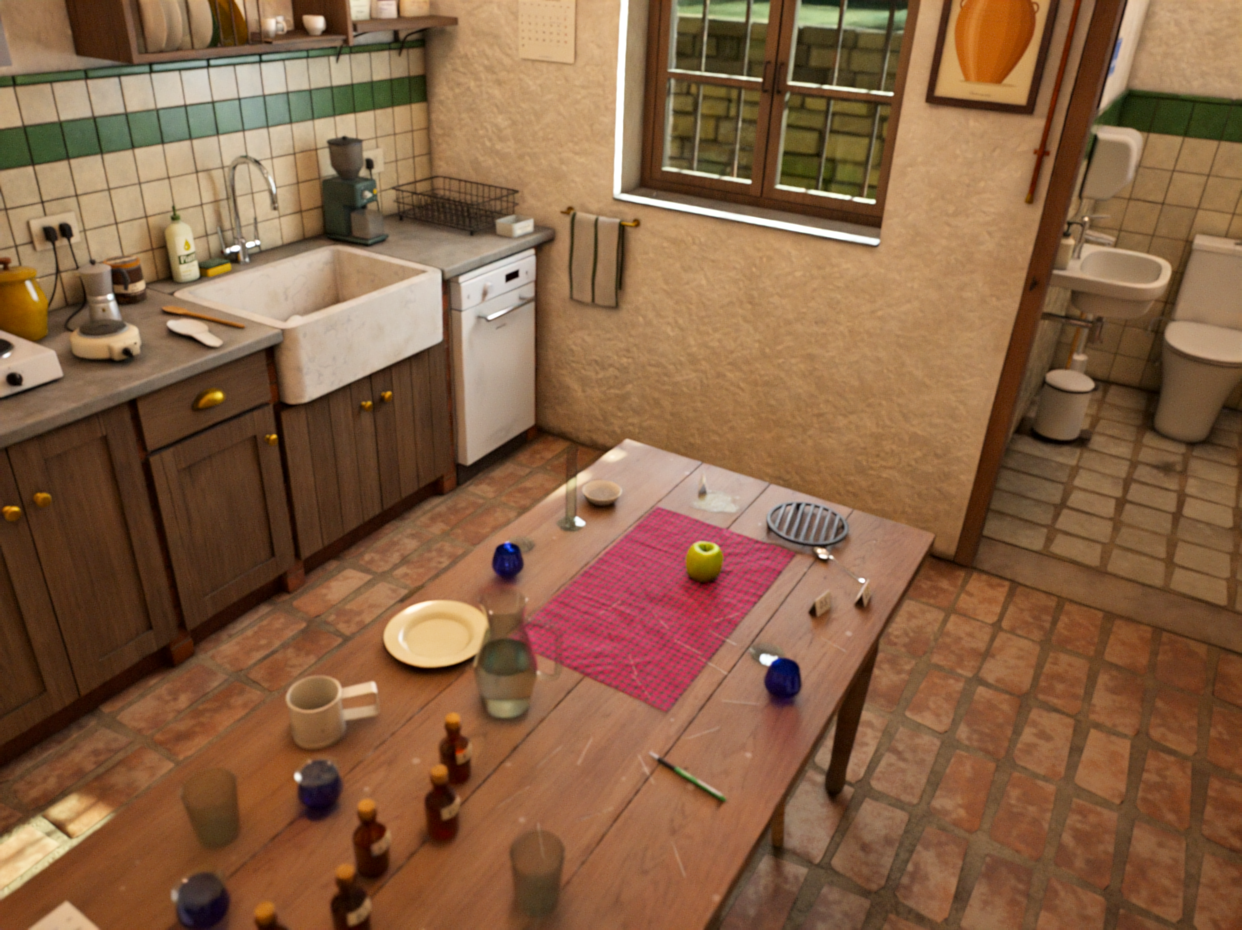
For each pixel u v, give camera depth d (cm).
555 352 398.7
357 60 345.1
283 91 322.0
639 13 335.4
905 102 289.4
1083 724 271.8
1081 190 383.4
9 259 248.2
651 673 169.6
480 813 141.5
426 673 167.7
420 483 350.0
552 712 160.4
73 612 241.8
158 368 243.2
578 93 345.9
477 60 362.6
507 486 376.7
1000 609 317.7
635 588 191.6
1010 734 267.0
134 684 271.9
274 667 280.2
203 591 277.4
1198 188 438.3
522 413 390.8
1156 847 234.7
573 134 353.5
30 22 250.5
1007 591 327.2
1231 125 422.8
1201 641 307.5
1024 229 286.0
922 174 295.0
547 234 369.5
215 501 271.8
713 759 152.4
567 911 127.7
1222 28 412.1
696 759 152.3
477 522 353.1
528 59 351.0
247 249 320.4
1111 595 326.9
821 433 348.6
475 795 144.4
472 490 373.2
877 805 243.1
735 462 373.4
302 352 277.6
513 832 138.7
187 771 146.4
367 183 338.1
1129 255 368.3
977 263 296.9
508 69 357.1
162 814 139.2
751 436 364.8
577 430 409.5
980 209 290.2
